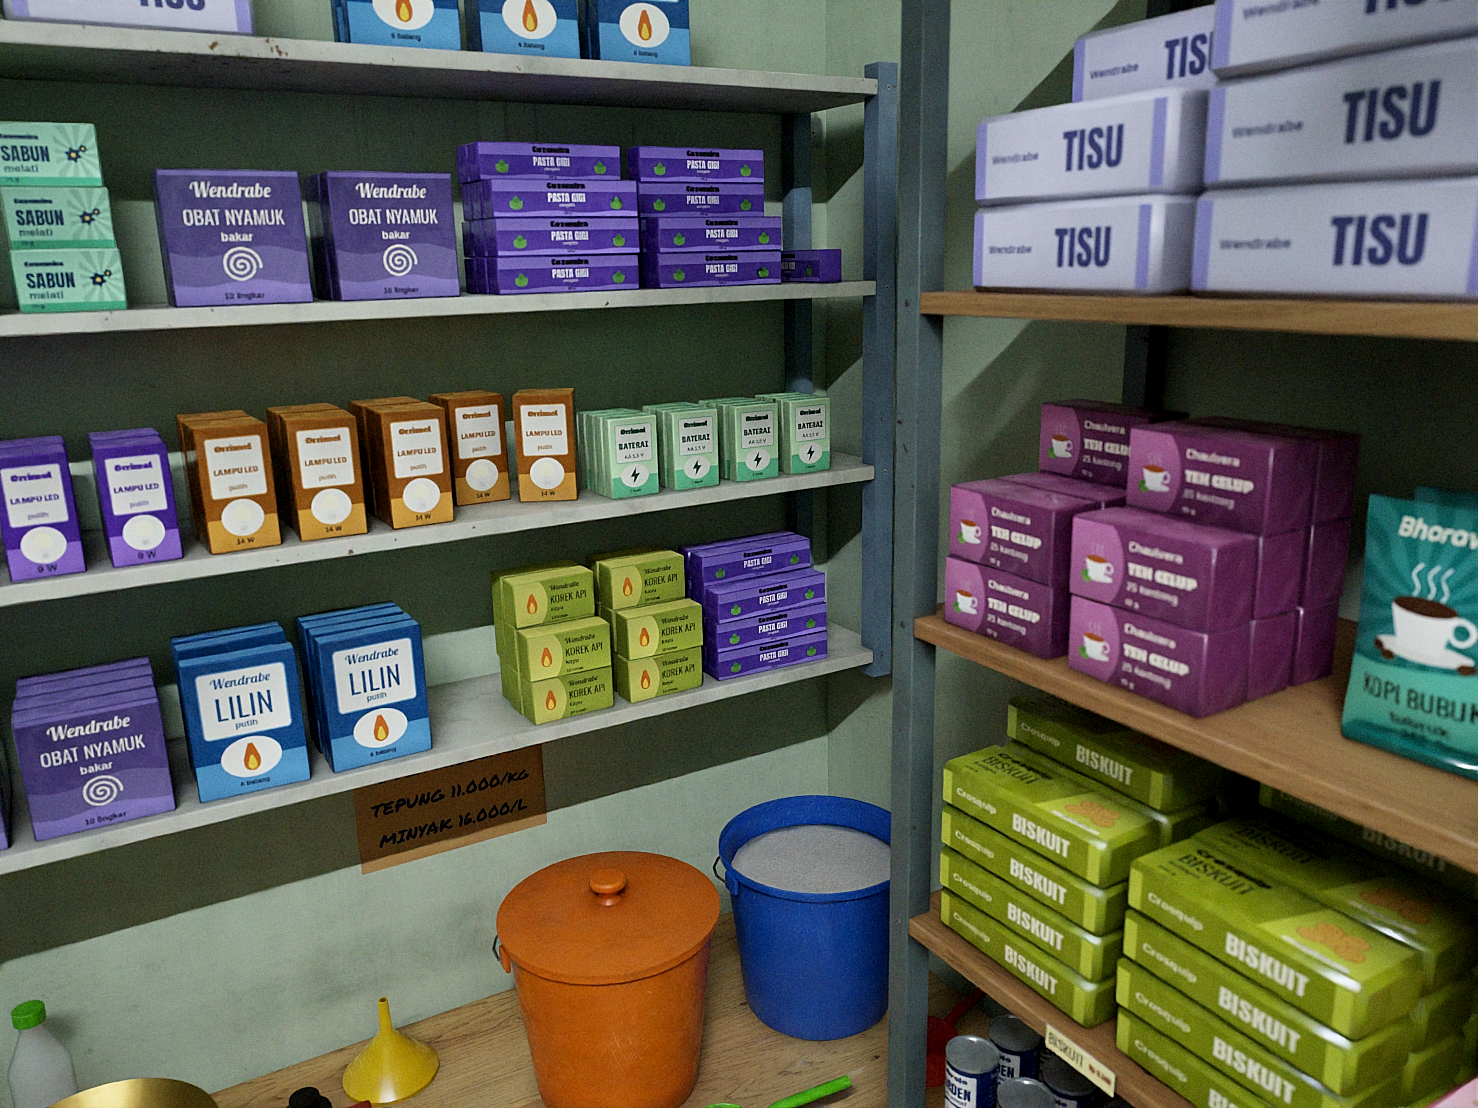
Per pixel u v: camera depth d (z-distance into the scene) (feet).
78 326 3.336
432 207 3.826
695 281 4.371
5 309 3.766
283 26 4.091
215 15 3.388
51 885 4.296
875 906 4.772
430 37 3.706
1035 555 3.098
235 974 4.727
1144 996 2.992
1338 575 2.885
